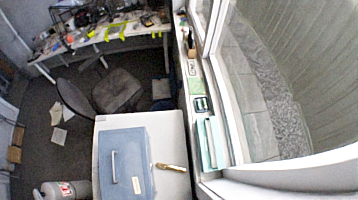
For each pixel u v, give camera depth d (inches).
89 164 46.62
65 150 48.21
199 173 18.30
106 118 25.07
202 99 23.23
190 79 25.61
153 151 22.55
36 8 32.25
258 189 7.88
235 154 17.18
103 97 42.32
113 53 76.63
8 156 32.84
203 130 18.89
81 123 55.17
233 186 11.08
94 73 69.32
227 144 19.32
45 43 43.19
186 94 24.52
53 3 35.58
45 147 47.29
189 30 25.98
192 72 26.34
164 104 49.78
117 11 45.84
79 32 42.39
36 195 15.75
